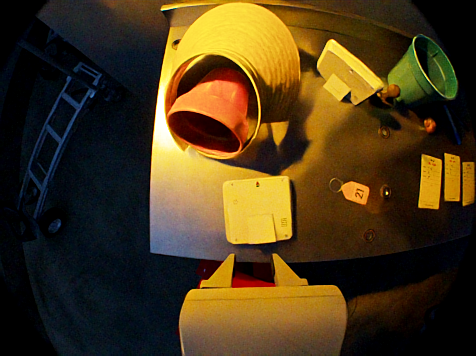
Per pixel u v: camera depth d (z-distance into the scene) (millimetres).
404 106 430
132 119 1385
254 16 337
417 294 1158
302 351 59
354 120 443
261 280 609
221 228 454
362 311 1203
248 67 314
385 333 1163
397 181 428
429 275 1157
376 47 444
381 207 429
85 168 1399
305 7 383
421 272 1170
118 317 1334
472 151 400
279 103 390
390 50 441
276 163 452
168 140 471
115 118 1396
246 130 367
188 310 68
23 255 1424
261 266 1269
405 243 418
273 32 342
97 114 1412
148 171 1359
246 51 329
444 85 313
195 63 475
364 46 447
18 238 954
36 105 1489
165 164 469
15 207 1142
